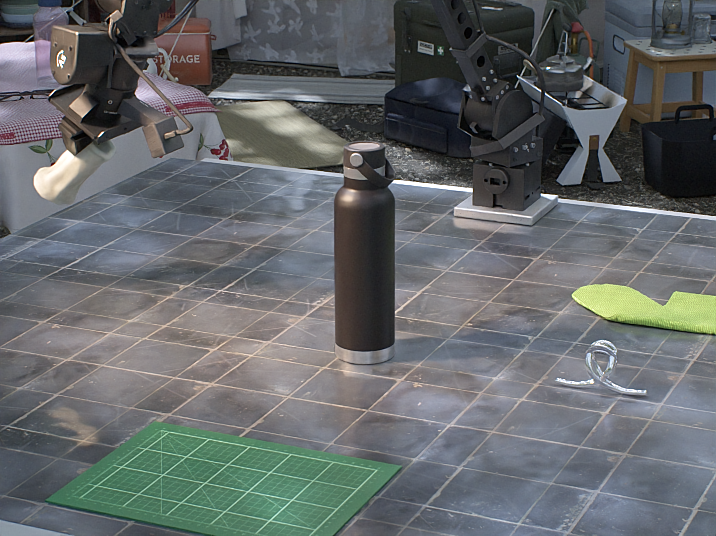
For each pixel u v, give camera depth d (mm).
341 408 2035
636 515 1773
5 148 3617
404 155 6188
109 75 2198
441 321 2308
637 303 2359
